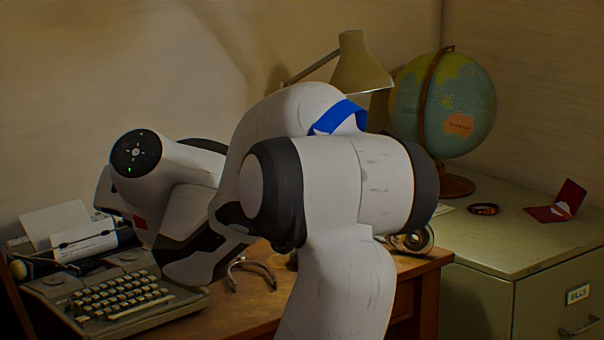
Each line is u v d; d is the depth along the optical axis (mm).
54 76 3067
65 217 3021
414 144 1703
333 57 3261
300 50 3539
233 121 3441
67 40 3069
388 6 3717
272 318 2904
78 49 3093
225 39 3368
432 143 3568
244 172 1643
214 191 1999
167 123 3305
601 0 3522
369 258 1627
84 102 3135
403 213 1671
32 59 3020
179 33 3271
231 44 3384
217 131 3414
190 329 2848
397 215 1668
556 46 3635
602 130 3590
